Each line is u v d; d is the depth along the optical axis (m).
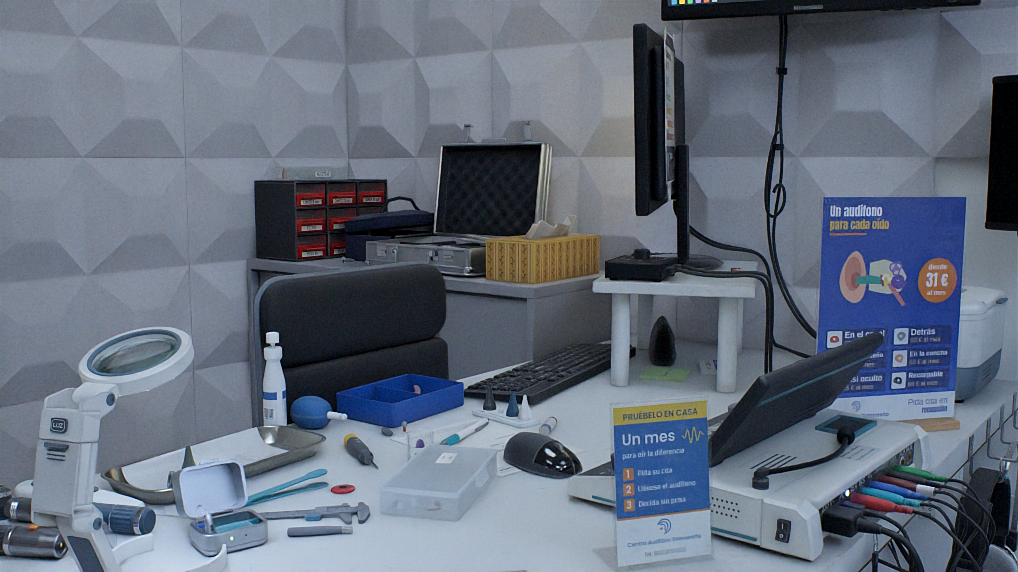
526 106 2.156
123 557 0.857
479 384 1.487
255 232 2.329
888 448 1.030
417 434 1.269
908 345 1.268
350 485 1.057
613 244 2.058
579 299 1.898
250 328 2.319
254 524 0.891
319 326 1.368
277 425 1.235
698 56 1.901
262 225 2.292
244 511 0.927
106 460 2.087
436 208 2.257
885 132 1.692
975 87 1.581
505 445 1.221
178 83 2.157
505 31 2.197
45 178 1.922
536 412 1.387
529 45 2.177
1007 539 1.454
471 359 1.893
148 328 0.830
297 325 1.336
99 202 2.025
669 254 1.772
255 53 2.322
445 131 2.323
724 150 1.902
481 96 2.267
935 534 1.511
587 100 2.082
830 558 0.867
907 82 1.661
